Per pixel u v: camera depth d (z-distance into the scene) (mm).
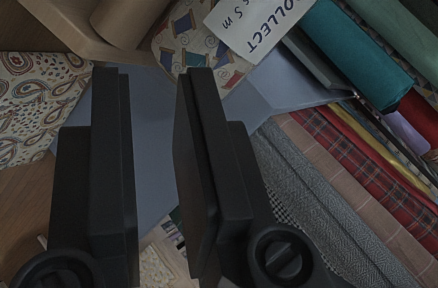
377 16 903
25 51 375
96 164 58
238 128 80
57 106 439
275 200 601
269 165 491
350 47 817
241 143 77
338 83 1009
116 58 307
